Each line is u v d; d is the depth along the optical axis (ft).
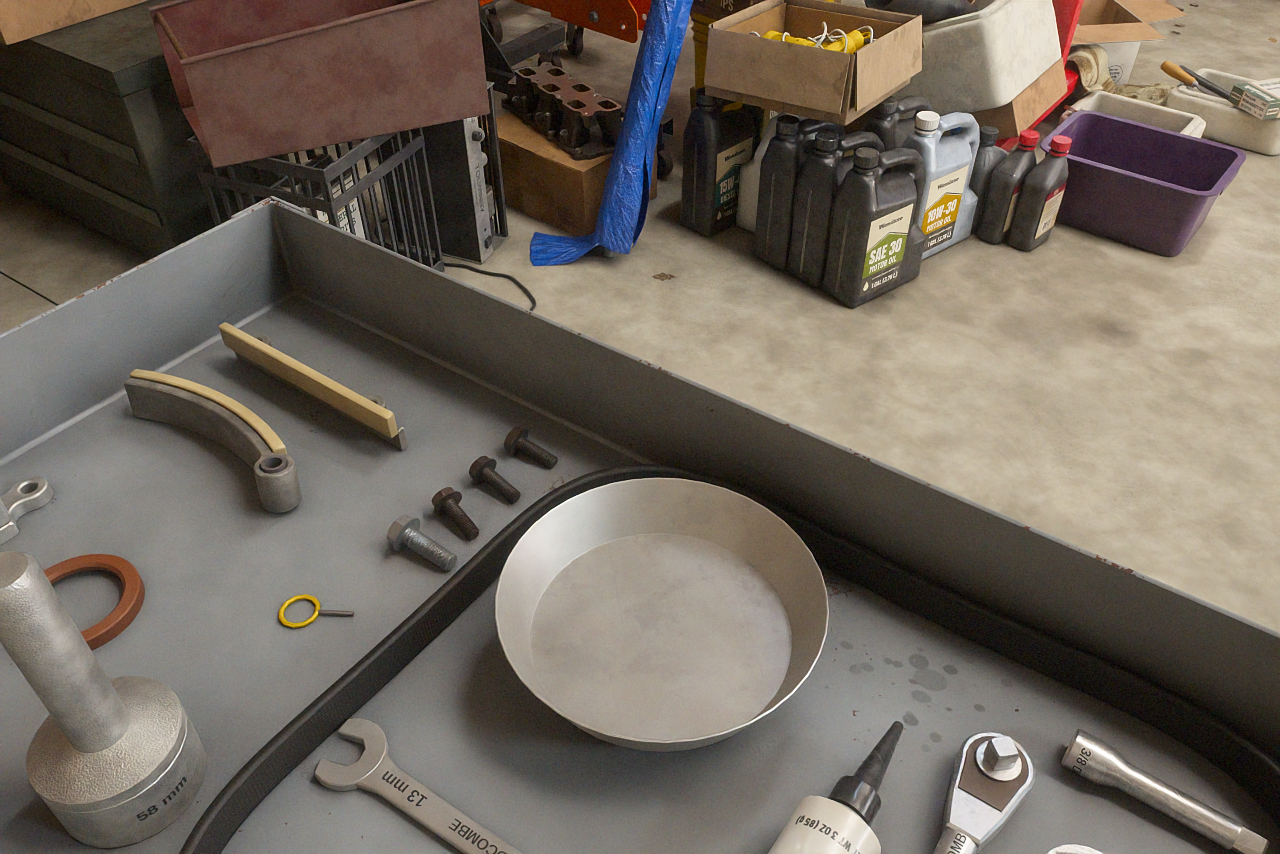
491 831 1.368
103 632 1.591
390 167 6.301
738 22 6.863
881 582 1.642
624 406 1.861
